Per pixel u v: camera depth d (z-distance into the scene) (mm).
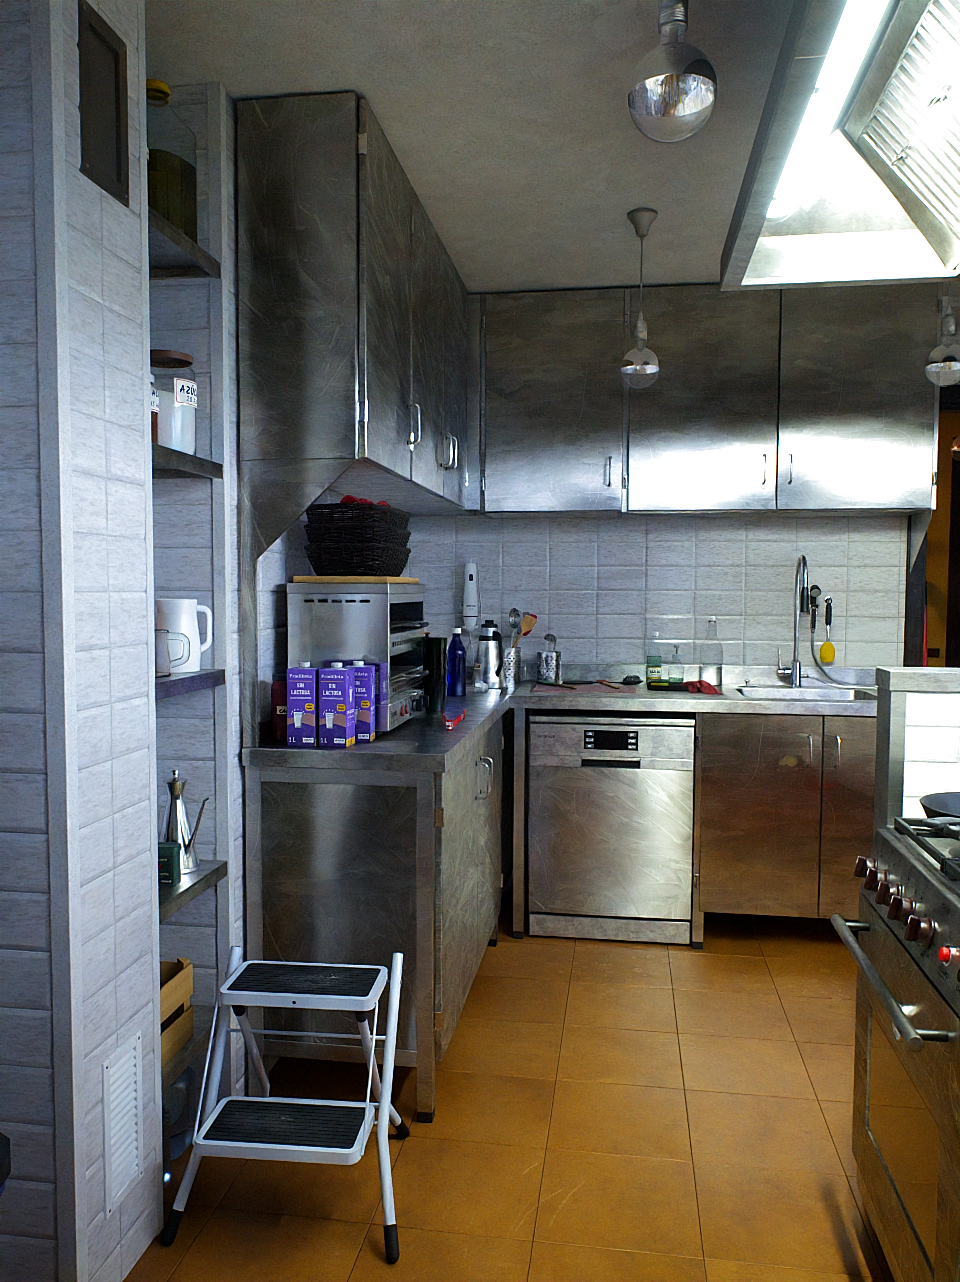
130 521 1879
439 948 2445
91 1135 1770
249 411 2403
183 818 2297
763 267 2379
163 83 2168
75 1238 1722
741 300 3746
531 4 1984
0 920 1709
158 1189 2027
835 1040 2918
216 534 2359
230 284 2371
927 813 1804
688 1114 2504
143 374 1919
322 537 2682
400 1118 2363
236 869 2459
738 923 3935
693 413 3798
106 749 1803
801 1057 2815
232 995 2079
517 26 2062
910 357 3666
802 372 3727
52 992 1700
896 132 2099
